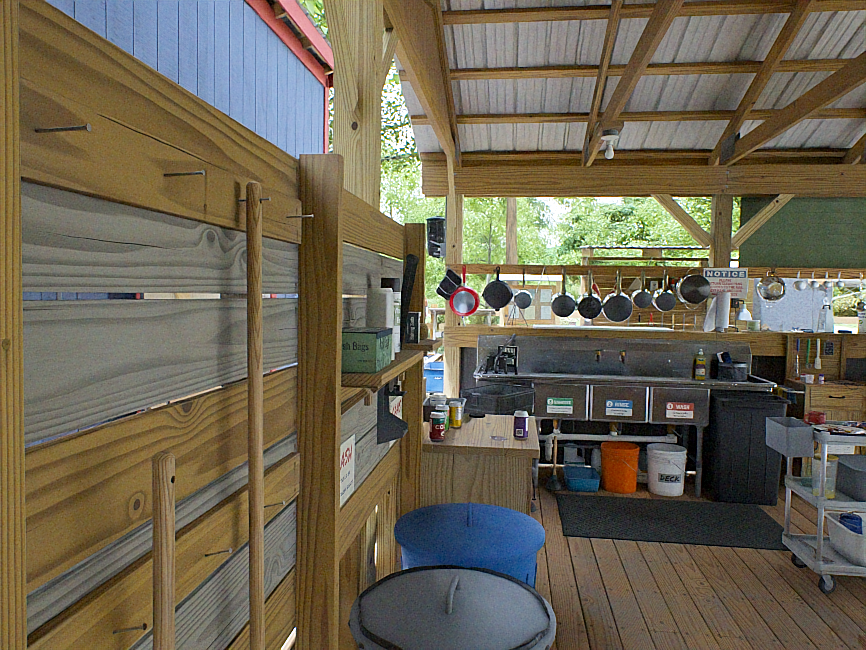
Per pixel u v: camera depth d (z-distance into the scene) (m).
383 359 1.589
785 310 7.846
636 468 5.106
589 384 5.005
